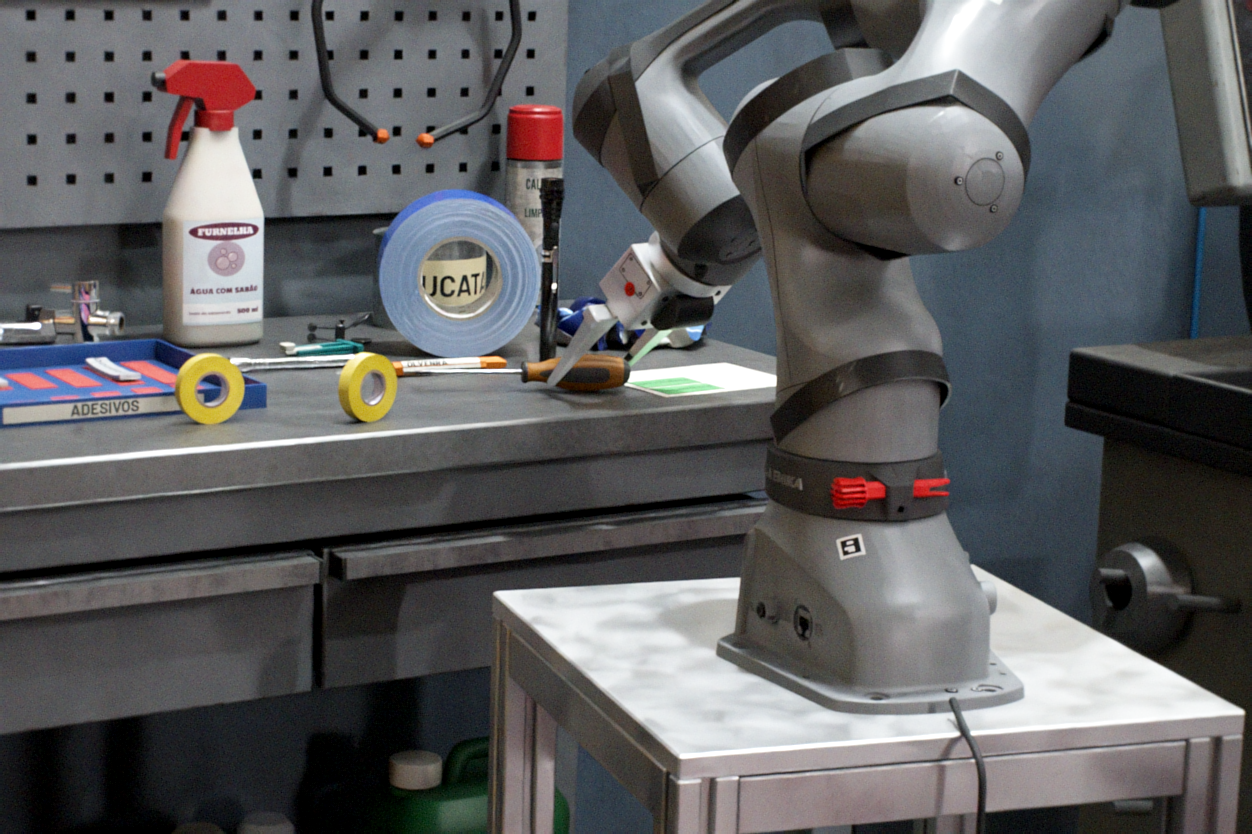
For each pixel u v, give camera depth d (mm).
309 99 2667
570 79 2836
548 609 1941
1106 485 2551
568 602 1961
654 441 2291
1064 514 3304
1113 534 2548
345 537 2475
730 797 1641
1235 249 3376
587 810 3011
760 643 1832
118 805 2711
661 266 2228
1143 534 2513
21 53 2507
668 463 2320
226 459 2086
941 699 1724
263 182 2657
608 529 2270
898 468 1787
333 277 2732
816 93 1794
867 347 1777
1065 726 1709
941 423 3178
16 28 2501
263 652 2148
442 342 2495
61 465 2017
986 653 1762
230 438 2113
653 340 2351
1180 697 1775
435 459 2183
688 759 1627
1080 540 3326
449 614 2232
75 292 2446
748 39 2114
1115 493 2541
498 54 2786
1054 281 3231
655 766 1670
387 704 2853
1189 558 2463
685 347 2594
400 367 2390
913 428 1795
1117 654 1872
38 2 2507
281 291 2705
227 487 2091
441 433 2181
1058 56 1798
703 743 1649
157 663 2102
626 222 2903
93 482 2032
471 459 2200
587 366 2339
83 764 2683
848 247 1820
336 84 2679
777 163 1803
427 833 2599
